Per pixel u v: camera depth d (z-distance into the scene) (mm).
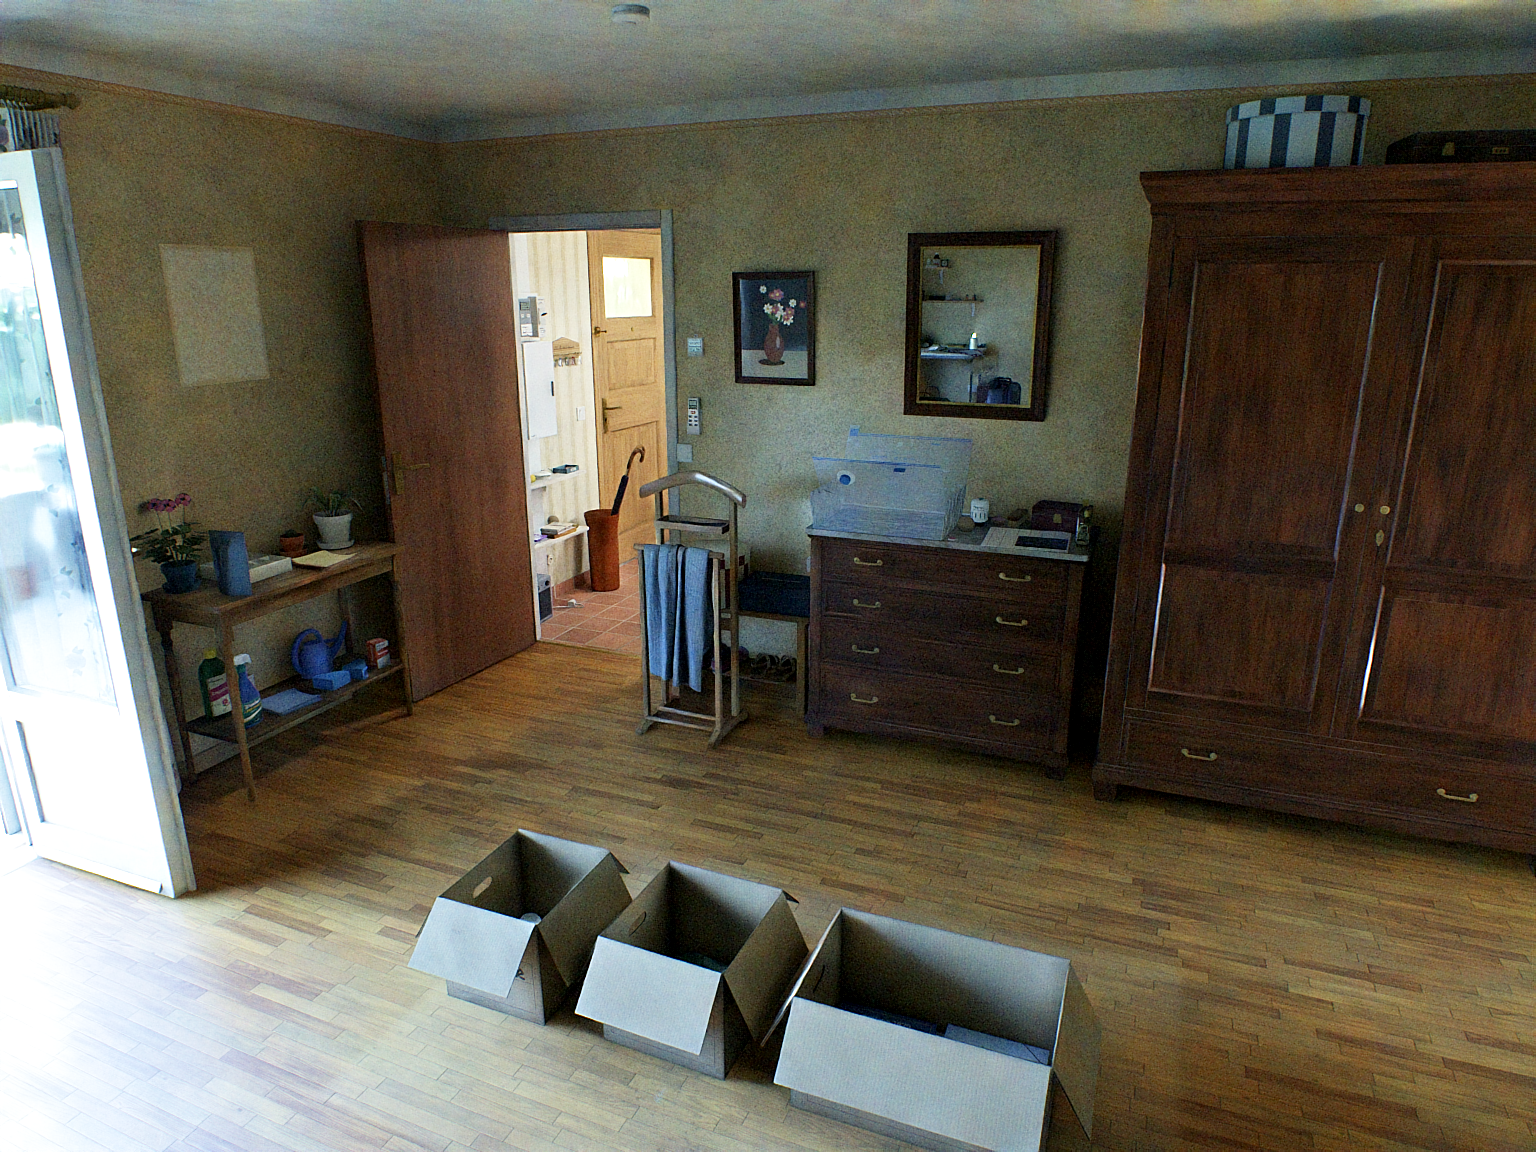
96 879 2961
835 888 2942
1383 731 3013
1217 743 3222
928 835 3229
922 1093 1904
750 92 3715
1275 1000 2455
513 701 4289
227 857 3088
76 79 2959
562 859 2677
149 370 3296
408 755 3785
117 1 2449
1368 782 3068
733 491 3735
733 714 4025
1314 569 2972
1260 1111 2115
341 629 4062
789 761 3742
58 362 2428
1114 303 3521
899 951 2335
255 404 3706
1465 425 2723
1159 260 2917
